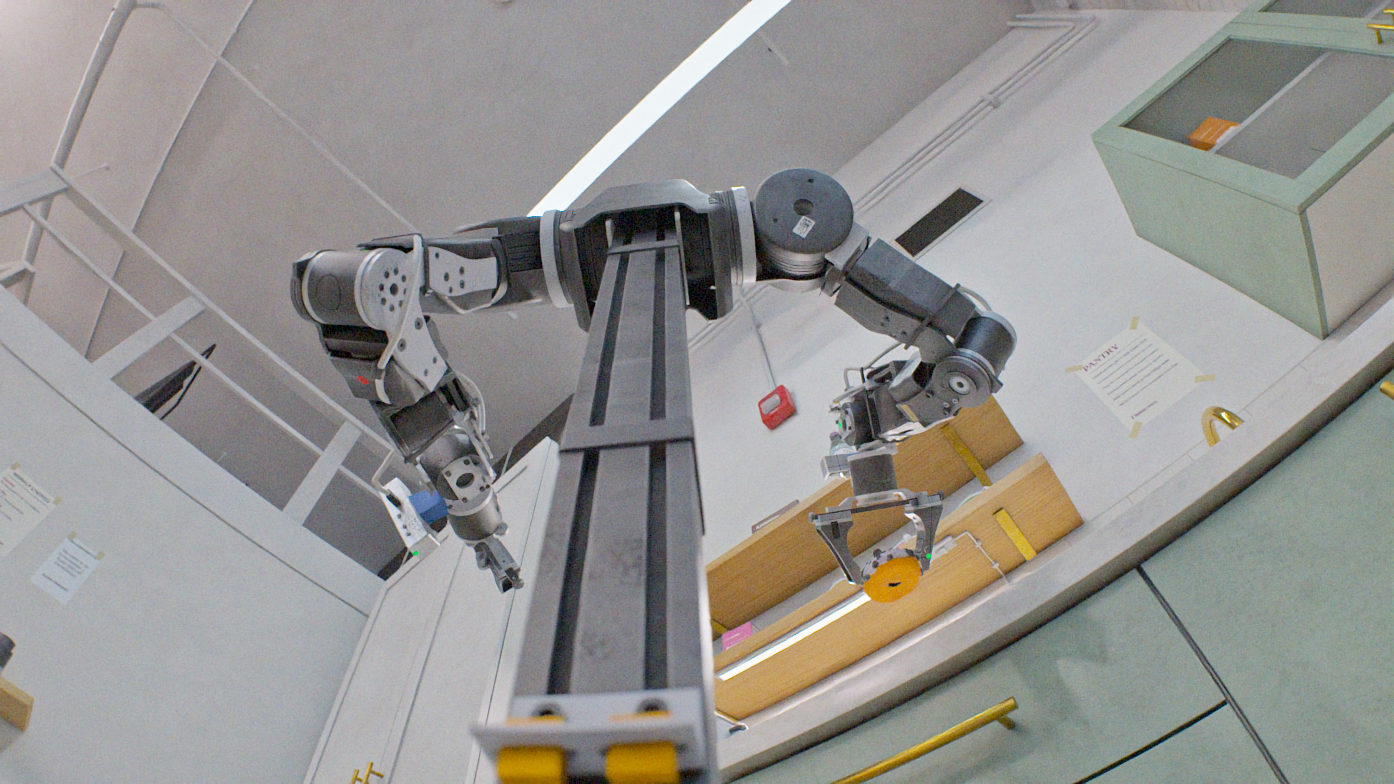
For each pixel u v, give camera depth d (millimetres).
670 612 201
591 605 206
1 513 1396
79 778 1197
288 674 1929
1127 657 438
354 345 450
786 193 588
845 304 607
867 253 581
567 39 3044
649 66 3137
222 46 2892
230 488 2171
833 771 572
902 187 2724
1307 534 375
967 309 564
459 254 514
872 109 3266
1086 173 1797
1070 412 1329
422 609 1754
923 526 738
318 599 2220
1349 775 263
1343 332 878
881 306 576
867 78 3174
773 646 1266
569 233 539
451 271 499
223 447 4400
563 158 3393
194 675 1655
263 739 1709
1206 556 435
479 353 4034
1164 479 1039
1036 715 466
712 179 3481
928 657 560
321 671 2040
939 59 3105
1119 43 2103
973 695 523
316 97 3111
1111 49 2122
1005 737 473
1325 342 901
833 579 1560
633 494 255
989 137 2425
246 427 4303
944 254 2134
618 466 272
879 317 588
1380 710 269
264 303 3776
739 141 3366
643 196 600
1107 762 396
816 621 1226
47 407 1695
